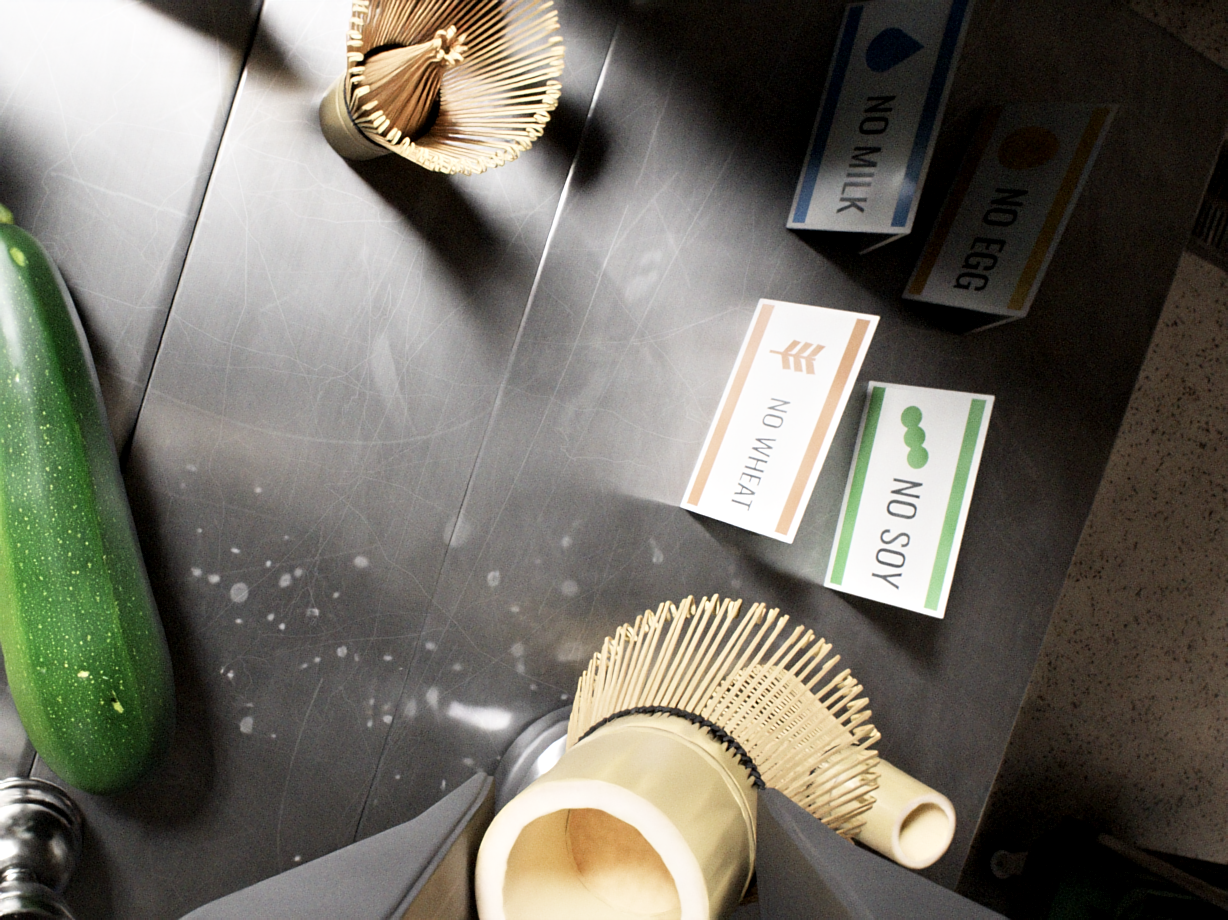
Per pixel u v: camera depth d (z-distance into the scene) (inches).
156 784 16.35
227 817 16.80
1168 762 76.35
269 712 16.73
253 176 15.37
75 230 14.74
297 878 4.49
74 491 13.62
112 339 15.12
